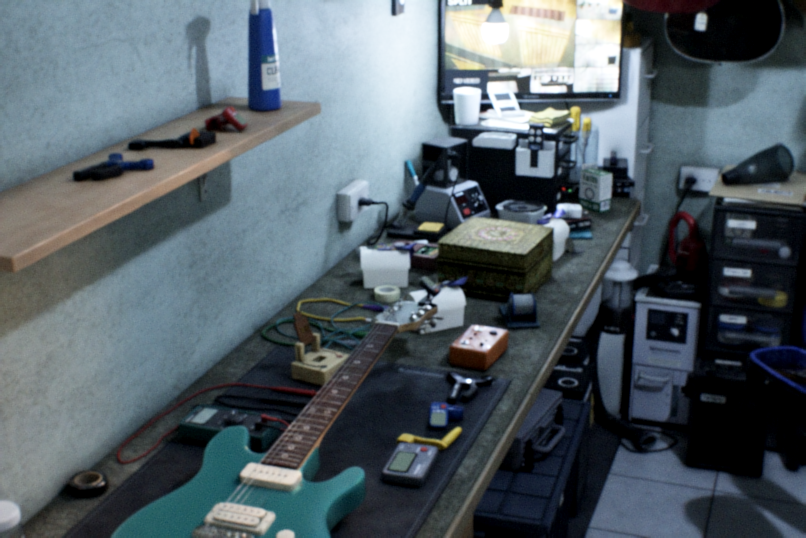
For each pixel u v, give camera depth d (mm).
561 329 2422
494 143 3060
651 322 3596
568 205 3014
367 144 2928
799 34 3508
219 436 1827
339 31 2680
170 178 1671
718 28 3395
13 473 1708
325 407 1871
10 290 1656
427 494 1806
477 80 3381
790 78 3558
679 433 3676
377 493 1810
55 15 1684
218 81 2166
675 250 3777
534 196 3115
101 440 1923
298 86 2502
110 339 1916
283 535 1571
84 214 1508
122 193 1598
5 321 1653
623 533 3149
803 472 3441
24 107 1641
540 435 2798
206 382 2194
